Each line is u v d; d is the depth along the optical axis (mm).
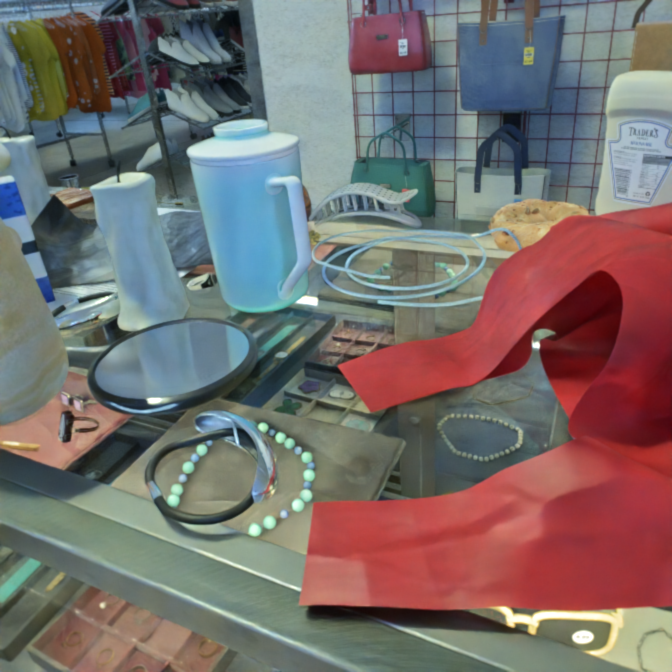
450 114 2053
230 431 338
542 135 1991
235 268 459
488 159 2010
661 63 1591
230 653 655
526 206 567
